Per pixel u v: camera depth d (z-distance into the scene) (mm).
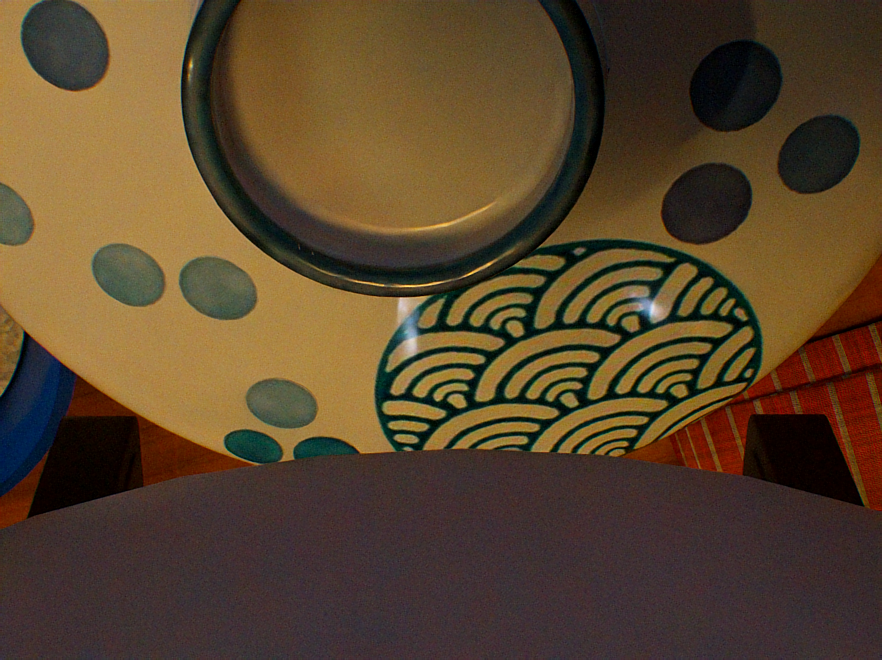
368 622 59
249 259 196
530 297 197
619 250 195
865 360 306
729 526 66
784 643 59
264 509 67
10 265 206
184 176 191
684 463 316
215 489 70
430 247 189
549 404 209
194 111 177
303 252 184
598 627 59
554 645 58
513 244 182
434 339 201
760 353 208
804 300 204
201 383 210
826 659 59
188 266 199
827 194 196
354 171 187
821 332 306
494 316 199
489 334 201
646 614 60
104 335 209
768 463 99
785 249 199
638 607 60
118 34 185
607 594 61
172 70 185
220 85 182
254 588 61
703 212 193
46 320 210
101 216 197
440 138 185
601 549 63
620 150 187
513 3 178
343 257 186
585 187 189
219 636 59
